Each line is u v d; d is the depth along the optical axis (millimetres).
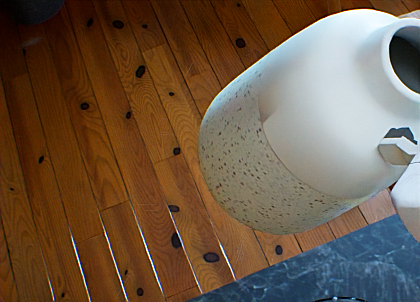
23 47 2682
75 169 2347
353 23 555
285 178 593
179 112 2439
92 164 2352
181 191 2267
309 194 599
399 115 538
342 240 1072
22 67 2624
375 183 579
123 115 2453
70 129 2441
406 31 544
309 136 552
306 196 602
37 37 2704
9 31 2739
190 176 2295
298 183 591
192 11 2699
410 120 545
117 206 2256
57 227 2232
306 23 2615
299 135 557
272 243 2144
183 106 2452
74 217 2247
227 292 1042
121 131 2416
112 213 2244
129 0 2766
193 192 2261
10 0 2640
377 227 1079
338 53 541
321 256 1061
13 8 2674
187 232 2186
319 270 1049
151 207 2244
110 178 2316
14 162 2385
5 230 2242
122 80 2541
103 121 2463
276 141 575
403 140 522
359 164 554
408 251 1054
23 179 2344
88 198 2281
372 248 1062
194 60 2562
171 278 2107
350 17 560
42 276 2143
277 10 2663
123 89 2517
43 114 2489
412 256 1050
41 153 2396
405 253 1053
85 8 2766
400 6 2625
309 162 567
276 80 568
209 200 2241
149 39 2639
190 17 2682
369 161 552
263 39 2589
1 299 2111
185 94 2480
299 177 584
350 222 2161
